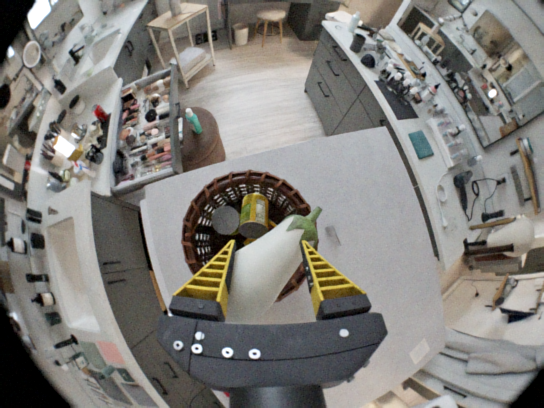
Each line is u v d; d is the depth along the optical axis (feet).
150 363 1.464
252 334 0.303
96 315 1.181
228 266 0.511
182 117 3.718
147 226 1.839
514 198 2.062
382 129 2.725
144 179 2.473
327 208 2.237
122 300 1.725
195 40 6.290
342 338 0.299
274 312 1.818
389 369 1.702
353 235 2.196
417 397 3.424
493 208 2.644
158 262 1.751
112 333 1.174
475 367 1.219
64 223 1.511
